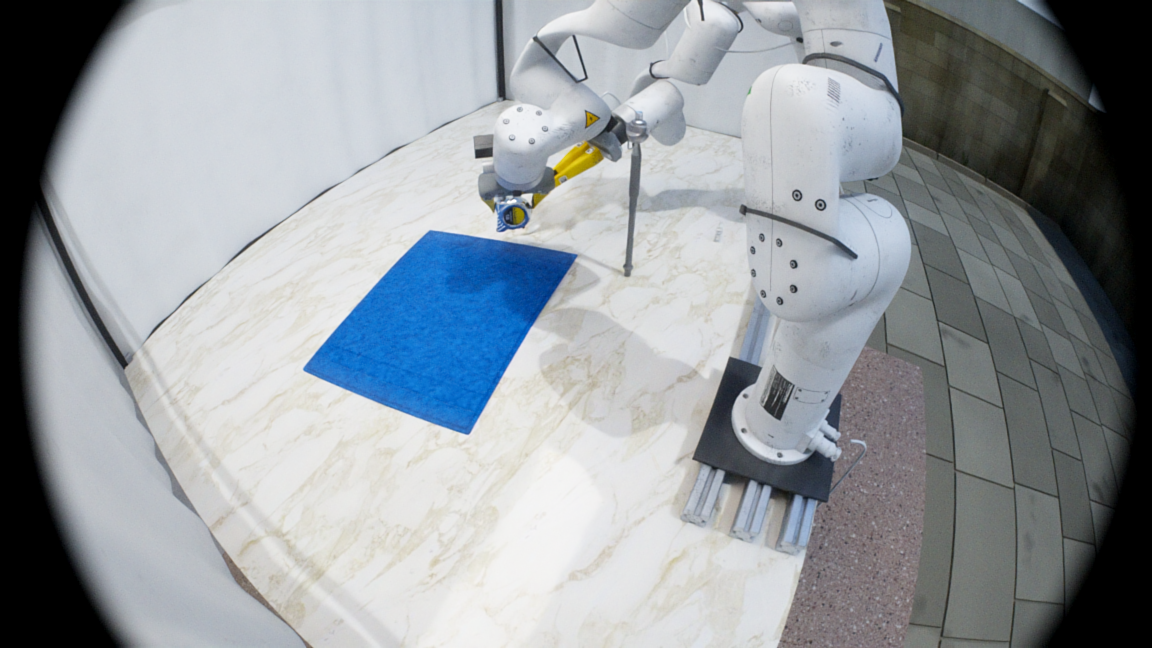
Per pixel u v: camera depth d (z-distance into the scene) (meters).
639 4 0.374
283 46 0.776
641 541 0.467
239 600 0.284
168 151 0.598
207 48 0.576
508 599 0.413
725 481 0.521
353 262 0.853
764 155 0.290
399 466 0.528
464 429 0.570
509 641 0.377
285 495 0.475
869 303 0.355
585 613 0.404
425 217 0.977
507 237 0.908
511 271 0.817
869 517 1.232
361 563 0.425
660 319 0.734
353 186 1.132
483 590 0.419
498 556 0.451
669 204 1.021
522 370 0.652
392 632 0.369
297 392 0.604
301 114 0.944
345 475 0.510
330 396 0.603
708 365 0.662
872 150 0.266
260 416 0.563
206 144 0.705
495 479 0.524
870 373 1.718
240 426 0.545
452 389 0.618
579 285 0.795
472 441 0.562
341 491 0.492
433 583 0.420
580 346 0.688
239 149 0.805
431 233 0.917
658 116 0.774
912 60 4.091
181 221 0.705
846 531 1.208
